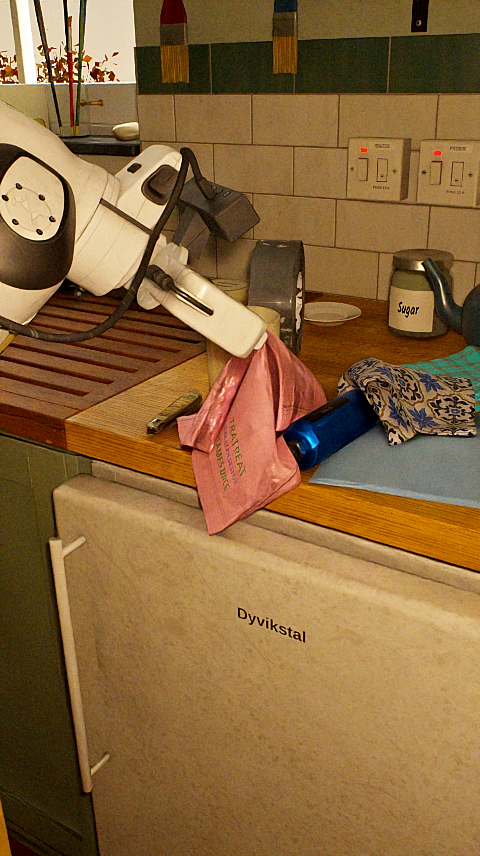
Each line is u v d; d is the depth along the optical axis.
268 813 0.837
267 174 1.296
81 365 1.023
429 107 1.123
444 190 1.118
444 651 0.641
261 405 0.707
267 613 0.733
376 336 1.099
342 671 0.708
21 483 0.974
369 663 0.688
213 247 1.402
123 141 1.456
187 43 1.248
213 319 0.605
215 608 0.768
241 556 0.727
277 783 0.812
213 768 0.860
